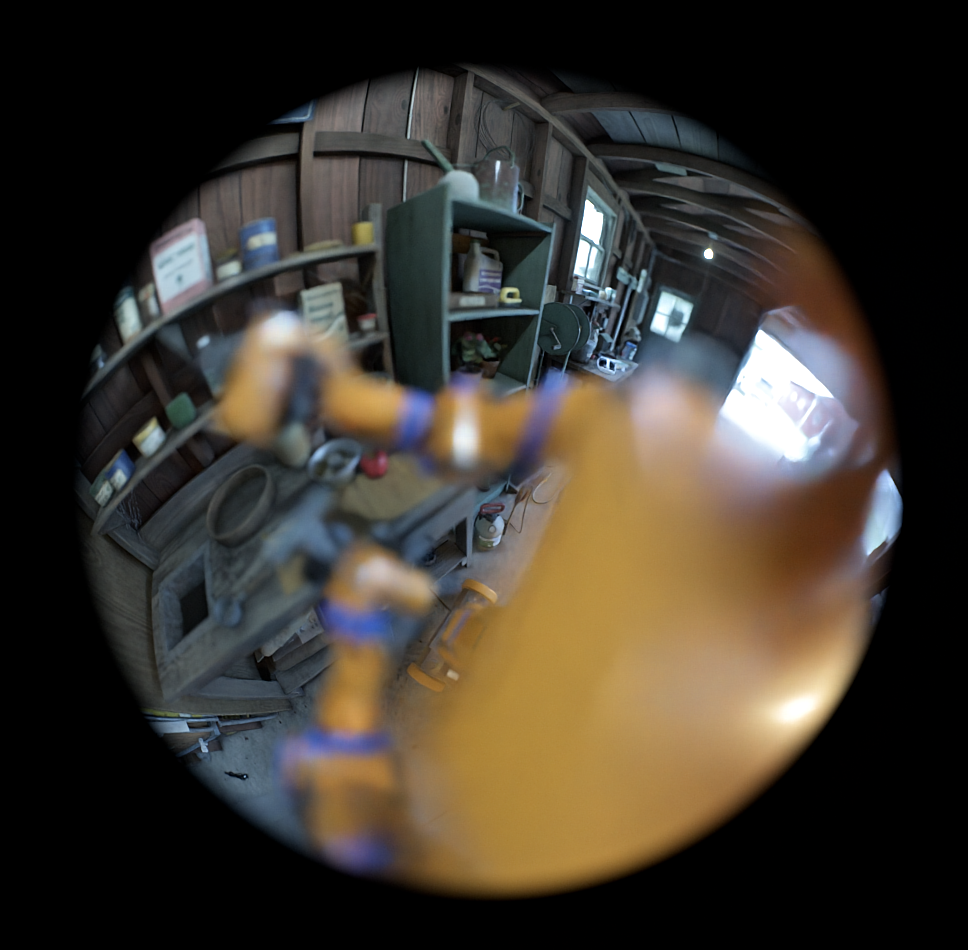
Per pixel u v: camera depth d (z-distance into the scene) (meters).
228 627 0.292
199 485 0.437
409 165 0.346
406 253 0.504
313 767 0.075
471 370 0.952
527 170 0.566
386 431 0.242
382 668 0.197
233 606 0.329
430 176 0.427
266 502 0.519
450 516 0.706
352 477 0.634
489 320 1.046
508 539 1.521
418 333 0.690
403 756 0.604
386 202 0.437
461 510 0.739
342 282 0.577
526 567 0.071
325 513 0.565
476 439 0.272
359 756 0.117
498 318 1.005
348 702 0.153
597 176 0.720
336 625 0.181
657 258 2.184
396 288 0.631
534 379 1.788
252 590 0.363
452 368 1.161
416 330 0.689
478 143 0.353
